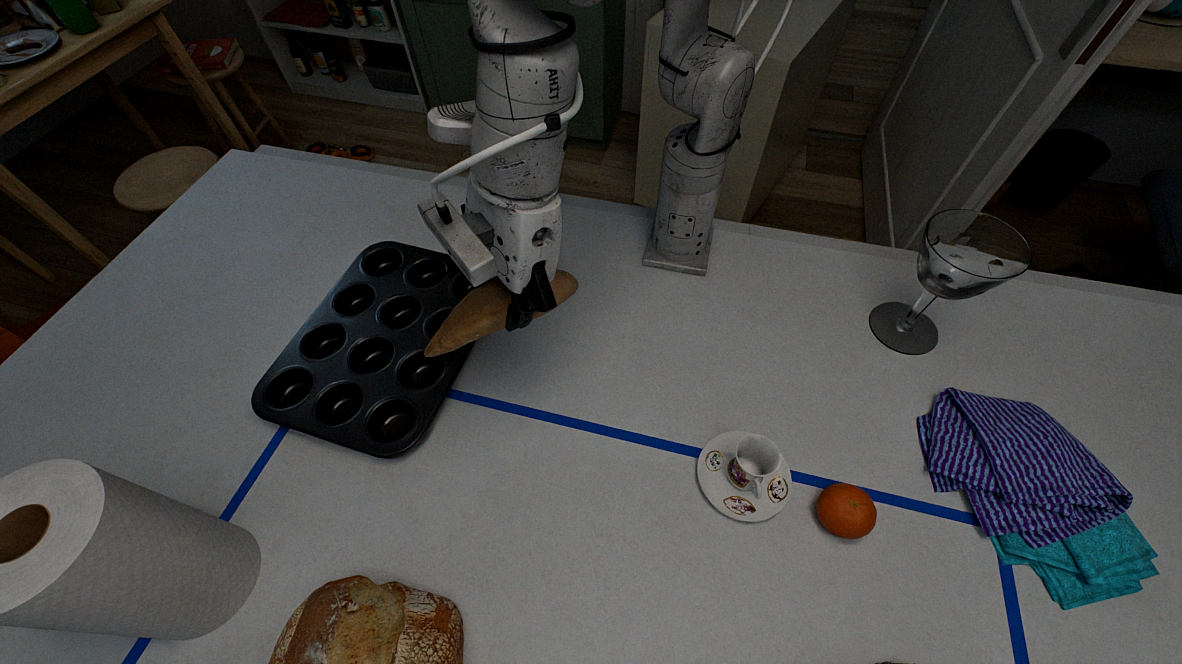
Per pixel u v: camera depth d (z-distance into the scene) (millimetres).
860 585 576
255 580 586
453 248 416
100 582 412
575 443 678
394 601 516
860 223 2044
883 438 676
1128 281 1853
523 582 583
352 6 2360
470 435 687
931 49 1729
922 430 675
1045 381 720
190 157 1625
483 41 316
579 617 562
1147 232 1991
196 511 535
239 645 552
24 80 1340
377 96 2524
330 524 623
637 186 2054
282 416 675
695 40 595
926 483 641
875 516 577
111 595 426
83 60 1488
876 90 2586
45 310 1855
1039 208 2040
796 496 634
